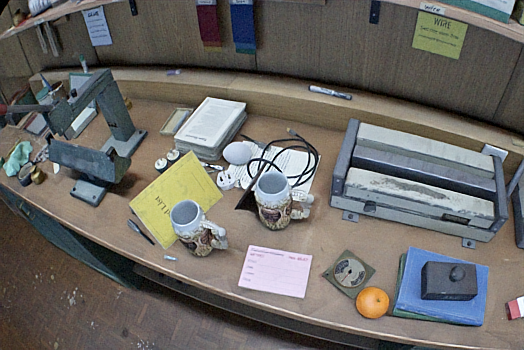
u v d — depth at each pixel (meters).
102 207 0.811
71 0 0.706
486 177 0.764
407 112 0.911
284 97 0.948
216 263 0.729
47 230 1.254
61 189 0.847
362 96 0.948
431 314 0.616
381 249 0.759
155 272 1.463
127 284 1.436
